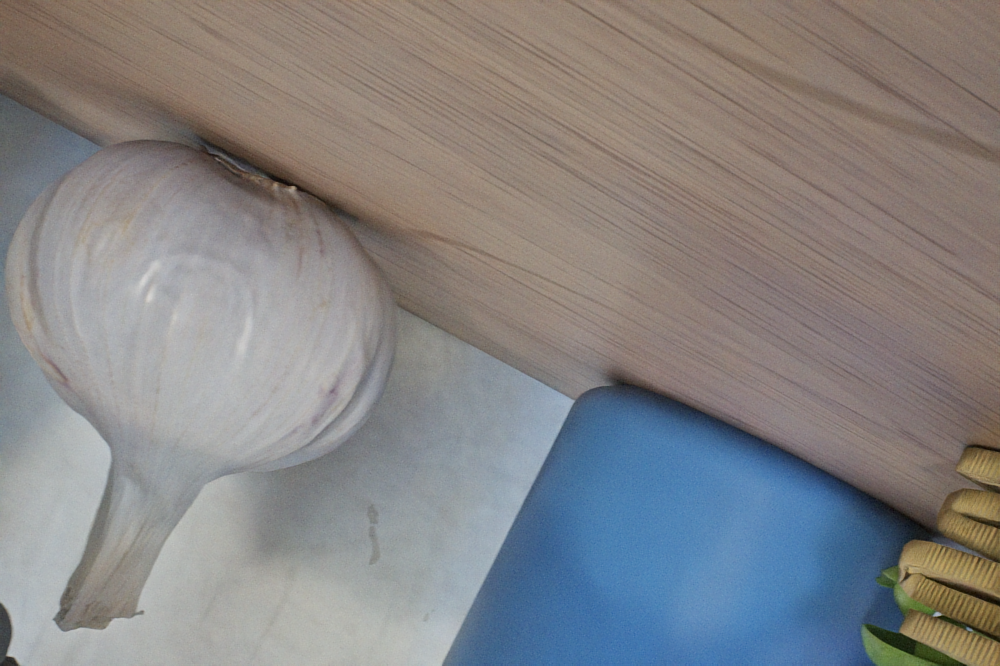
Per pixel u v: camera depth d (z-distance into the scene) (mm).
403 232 343
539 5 150
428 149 243
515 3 153
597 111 176
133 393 337
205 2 219
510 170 229
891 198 155
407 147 249
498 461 529
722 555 379
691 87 152
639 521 384
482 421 527
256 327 334
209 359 334
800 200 171
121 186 332
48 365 346
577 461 398
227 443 341
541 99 183
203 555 507
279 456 346
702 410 388
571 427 406
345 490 517
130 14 254
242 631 512
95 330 334
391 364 361
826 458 362
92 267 330
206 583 508
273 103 269
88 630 500
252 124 302
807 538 379
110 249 330
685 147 173
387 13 179
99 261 330
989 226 148
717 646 377
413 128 233
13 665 294
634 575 382
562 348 406
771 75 138
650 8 137
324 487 515
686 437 385
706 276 233
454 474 526
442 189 270
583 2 144
